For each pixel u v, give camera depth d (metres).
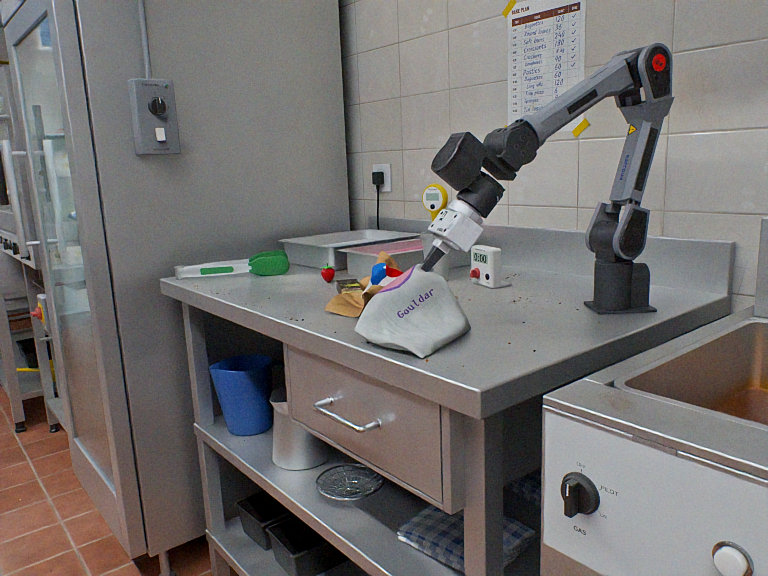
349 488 1.283
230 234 1.725
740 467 0.547
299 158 1.831
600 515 0.672
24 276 2.707
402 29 1.736
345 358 0.949
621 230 1.011
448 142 0.932
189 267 1.564
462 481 0.833
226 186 1.699
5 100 1.987
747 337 0.966
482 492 0.814
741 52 1.081
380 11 1.795
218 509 1.693
